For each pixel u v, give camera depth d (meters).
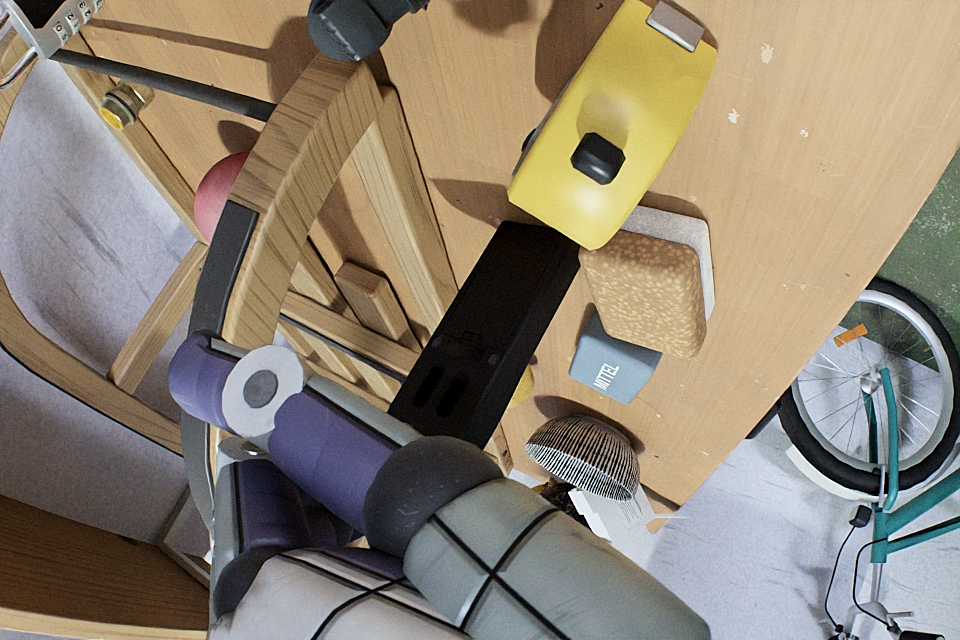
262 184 0.230
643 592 0.070
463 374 0.281
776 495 1.394
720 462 0.475
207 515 0.281
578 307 0.370
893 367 1.482
